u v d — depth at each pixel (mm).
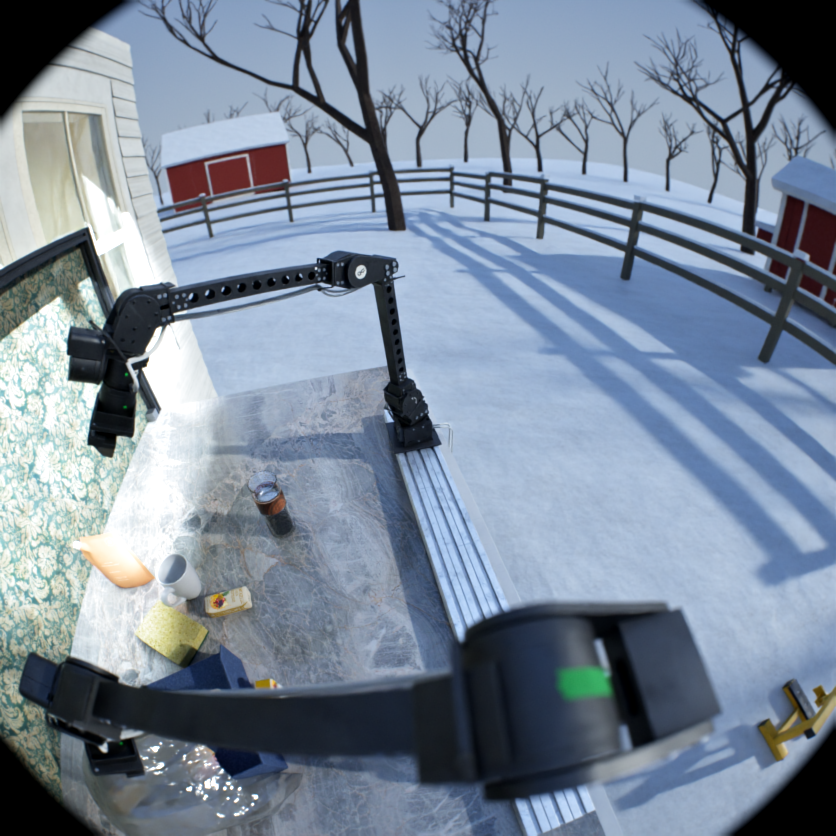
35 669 228
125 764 268
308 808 443
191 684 549
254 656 664
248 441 1188
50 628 568
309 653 675
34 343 686
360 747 143
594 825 387
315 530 915
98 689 208
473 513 945
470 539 844
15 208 621
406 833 414
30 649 480
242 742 157
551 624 145
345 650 682
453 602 719
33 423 669
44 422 712
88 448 894
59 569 665
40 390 706
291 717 163
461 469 2214
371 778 491
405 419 1047
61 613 623
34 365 686
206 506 976
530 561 1718
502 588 780
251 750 162
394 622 728
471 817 432
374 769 504
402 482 1033
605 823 387
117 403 465
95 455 924
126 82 1109
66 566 694
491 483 2119
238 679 568
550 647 137
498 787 108
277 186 9066
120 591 752
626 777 926
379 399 1339
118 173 1230
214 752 441
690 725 126
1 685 350
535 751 107
